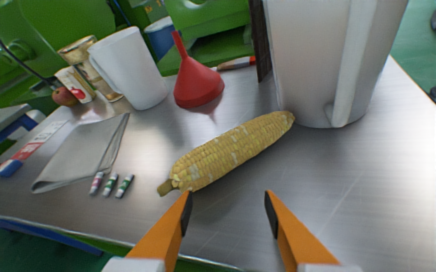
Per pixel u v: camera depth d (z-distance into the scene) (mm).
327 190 193
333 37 166
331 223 172
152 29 1746
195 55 1037
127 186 278
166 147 319
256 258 170
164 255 88
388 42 176
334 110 175
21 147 502
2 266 1285
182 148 305
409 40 1677
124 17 2043
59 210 290
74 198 299
